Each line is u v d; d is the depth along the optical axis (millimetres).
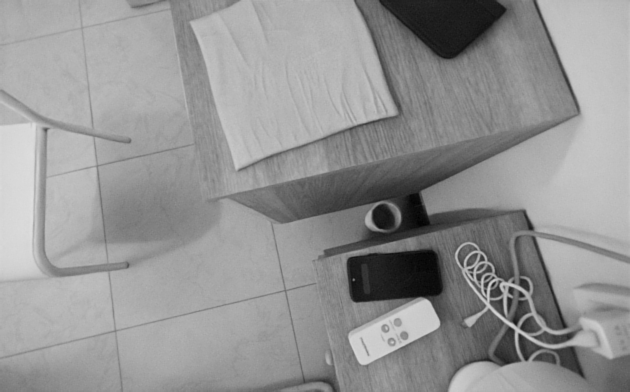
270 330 1064
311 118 396
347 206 937
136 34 1271
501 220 543
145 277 1101
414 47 418
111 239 1127
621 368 433
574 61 399
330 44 415
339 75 407
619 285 408
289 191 460
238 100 402
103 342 1066
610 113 369
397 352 509
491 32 419
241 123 396
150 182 1162
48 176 1173
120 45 1263
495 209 642
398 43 419
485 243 537
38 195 794
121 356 1057
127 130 1199
